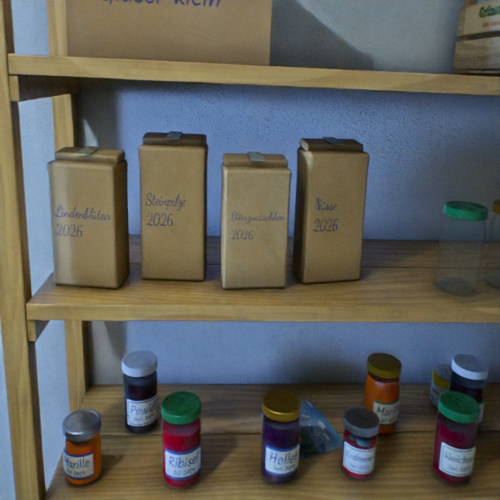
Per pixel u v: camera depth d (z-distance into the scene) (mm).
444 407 885
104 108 1015
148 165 798
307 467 926
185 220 817
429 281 892
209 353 1148
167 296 786
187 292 803
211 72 689
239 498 852
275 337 1152
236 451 957
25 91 702
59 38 948
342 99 1047
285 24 1007
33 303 743
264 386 1159
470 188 1110
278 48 1016
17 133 705
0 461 1167
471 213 805
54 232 786
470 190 1111
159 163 797
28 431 786
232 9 735
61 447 1171
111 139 1030
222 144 1049
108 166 756
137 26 723
